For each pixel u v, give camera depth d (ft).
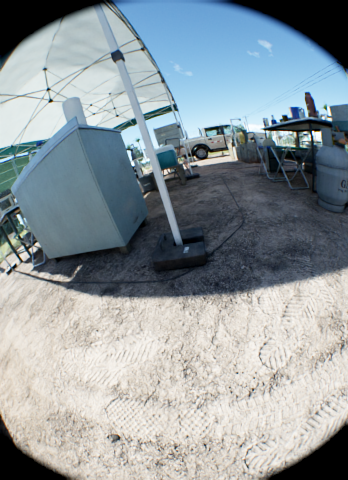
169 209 2.021
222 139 19.788
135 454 0.330
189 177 7.962
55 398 0.738
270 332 1.004
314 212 2.173
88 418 0.611
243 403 0.594
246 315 1.253
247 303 1.359
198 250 2.030
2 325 1.835
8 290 3.377
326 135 1.267
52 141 1.670
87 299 2.100
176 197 5.387
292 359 0.704
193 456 0.292
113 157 2.522
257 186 4.311
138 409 0.729
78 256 3.611
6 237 4.853
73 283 2.592
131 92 1.135
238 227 2.587
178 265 2.088
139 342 1.336
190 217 3.524
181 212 3.956
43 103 4.029
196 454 0.305
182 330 1.350
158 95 8.526
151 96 8.858
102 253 3.298
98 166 2.098
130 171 3.172
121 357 1.212
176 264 2.083
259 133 17.379
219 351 1.055
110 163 2.426
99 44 1.596
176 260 2.042
